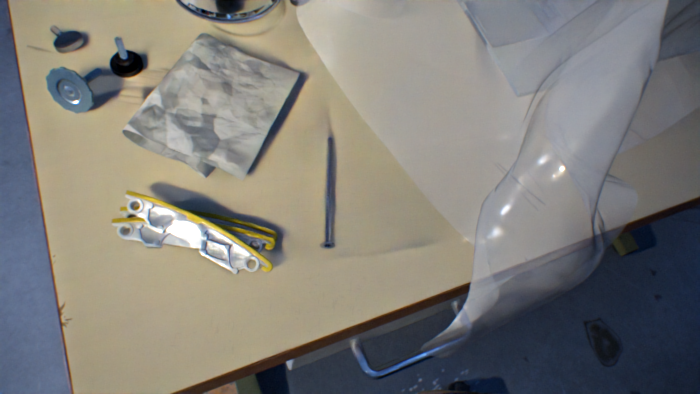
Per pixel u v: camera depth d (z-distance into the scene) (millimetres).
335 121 439
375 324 386
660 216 468
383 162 427
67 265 351
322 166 416
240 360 340
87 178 381
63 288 343
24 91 406
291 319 357
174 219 354
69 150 389
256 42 465
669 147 483
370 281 378
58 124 398
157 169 393
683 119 502
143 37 448
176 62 441
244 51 458
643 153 475
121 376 325
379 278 380
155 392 323
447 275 390
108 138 399
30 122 395
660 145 482
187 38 455
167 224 353
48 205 367
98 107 410
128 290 349
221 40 460
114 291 347
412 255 393
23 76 412
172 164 397
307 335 354
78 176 381
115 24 450
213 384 346
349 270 380
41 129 394
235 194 393
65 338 330
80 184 378
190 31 459
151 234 359
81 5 454
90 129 400
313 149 422
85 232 363
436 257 395
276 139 421
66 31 439
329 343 382
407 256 392
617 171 460
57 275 347
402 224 404
